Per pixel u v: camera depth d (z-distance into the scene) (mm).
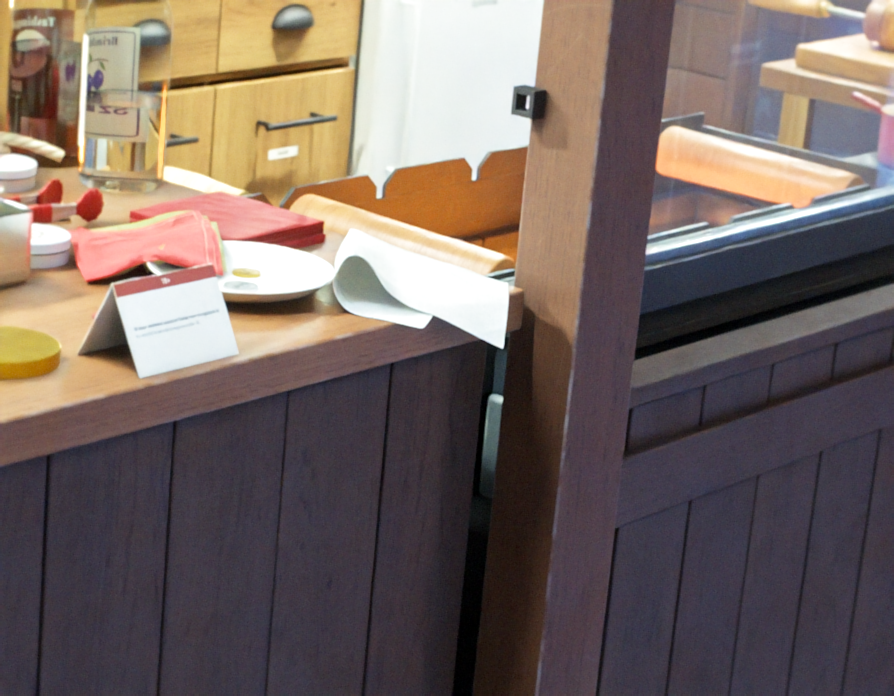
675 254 2473
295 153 4420
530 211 2160
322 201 2612
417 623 2222
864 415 2715
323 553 2098
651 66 2134
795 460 2627
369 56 4477
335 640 2141
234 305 2039
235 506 1997
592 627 2290
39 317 1964
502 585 2253
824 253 2677
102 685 1933
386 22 4453
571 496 2210
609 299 2176
